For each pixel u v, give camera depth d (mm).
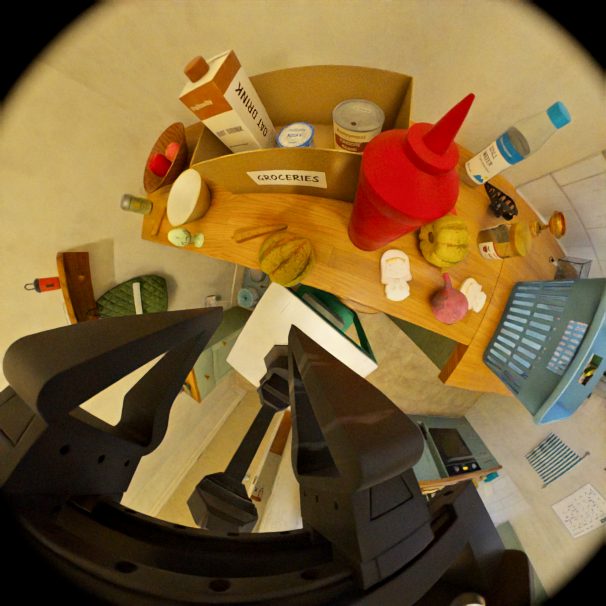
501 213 141
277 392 374
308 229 255
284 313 460
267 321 478
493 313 215
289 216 253
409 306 258
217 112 82
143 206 261
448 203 60
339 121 106
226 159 128
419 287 245
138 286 369
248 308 1356
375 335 1214
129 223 274
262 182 199
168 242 319
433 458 787
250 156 127
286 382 422
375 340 1225
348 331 1245
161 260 484
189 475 533
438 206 62
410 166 50
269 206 253
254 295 1216
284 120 171
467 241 135
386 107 107
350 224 192
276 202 249
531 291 132
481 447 732
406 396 1328
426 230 186
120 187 182
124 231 266
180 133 172
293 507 594
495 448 609
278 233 197
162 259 488
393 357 1236
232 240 284
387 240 148
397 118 117
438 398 1273
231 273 1121
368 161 64
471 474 480
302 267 207
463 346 266
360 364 462
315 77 78
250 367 551
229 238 284
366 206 101
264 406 318
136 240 329
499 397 888
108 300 255
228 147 158
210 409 1206
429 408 1329
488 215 166
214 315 65
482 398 1123
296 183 195
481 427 926
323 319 451
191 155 232
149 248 401
